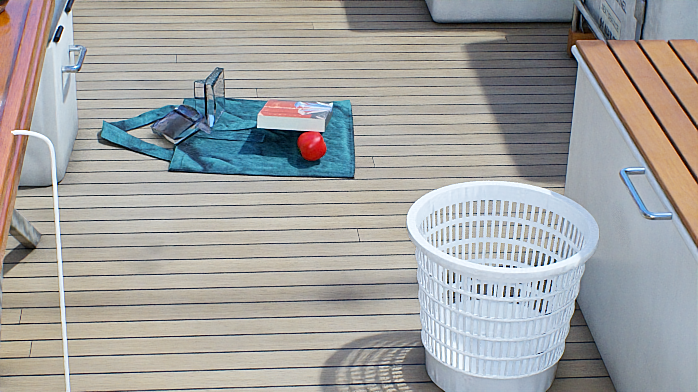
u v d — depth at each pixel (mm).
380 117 3405
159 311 2660
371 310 2684
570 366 2546
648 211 2125
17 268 2775
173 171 3139
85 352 2540
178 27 3850
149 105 3425
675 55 2604
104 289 2720
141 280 2751
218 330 2612
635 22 3272
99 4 3977
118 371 2494
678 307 2148
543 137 3338
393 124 3374
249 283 2753
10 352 2534
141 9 3954
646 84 2489
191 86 3526
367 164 3194
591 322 2622
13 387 2445
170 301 2690
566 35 3881
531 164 3218
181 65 3634
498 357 2381
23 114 1603
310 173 3140
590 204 2615
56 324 2613
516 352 2378
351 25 3898
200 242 2880
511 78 3624
